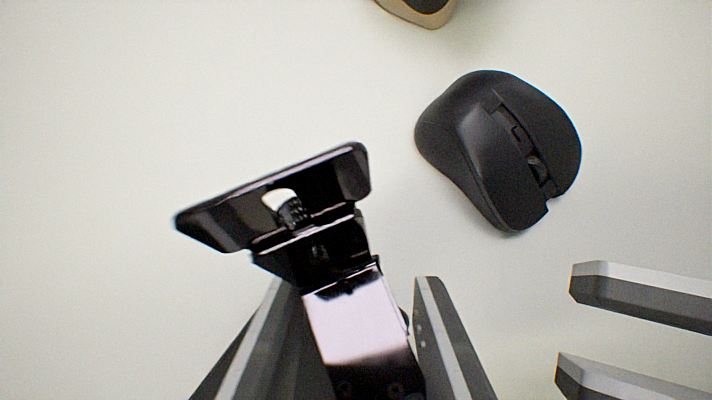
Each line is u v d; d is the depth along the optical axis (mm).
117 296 200
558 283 220
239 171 218
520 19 252
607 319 218
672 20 262
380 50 239
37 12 226
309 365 186
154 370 194
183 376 195
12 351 191
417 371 100
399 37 242
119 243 205
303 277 101
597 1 260
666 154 242
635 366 214
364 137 228
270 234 69
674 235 232
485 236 222
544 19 254
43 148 211
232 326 201
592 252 225
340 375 101
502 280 218
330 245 83
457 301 213
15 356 191
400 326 105
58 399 189
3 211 203
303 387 184
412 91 236
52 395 189
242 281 206
